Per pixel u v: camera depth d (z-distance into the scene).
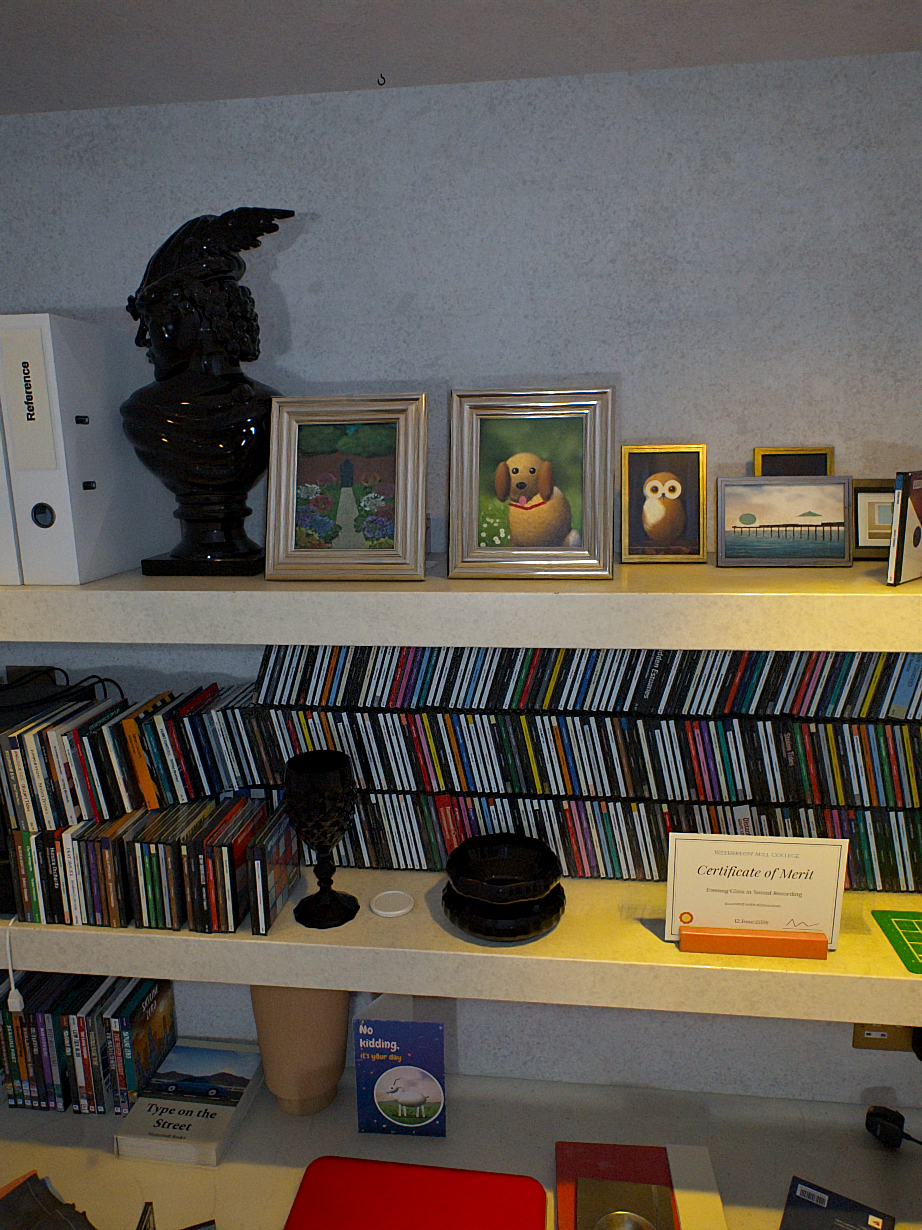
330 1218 1.150
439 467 1.237
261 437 1.047
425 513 1.005
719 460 1.188
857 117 1.079
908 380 1.137
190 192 1.198
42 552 1.019
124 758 1.118
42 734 1.061
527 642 0.932
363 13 0.938
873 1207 1.186
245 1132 1.335
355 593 0.945
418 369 1.211
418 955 1.031
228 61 1.050
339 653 1.161
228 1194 1.226
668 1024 1.383
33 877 1.090
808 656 1.085
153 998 1.408
